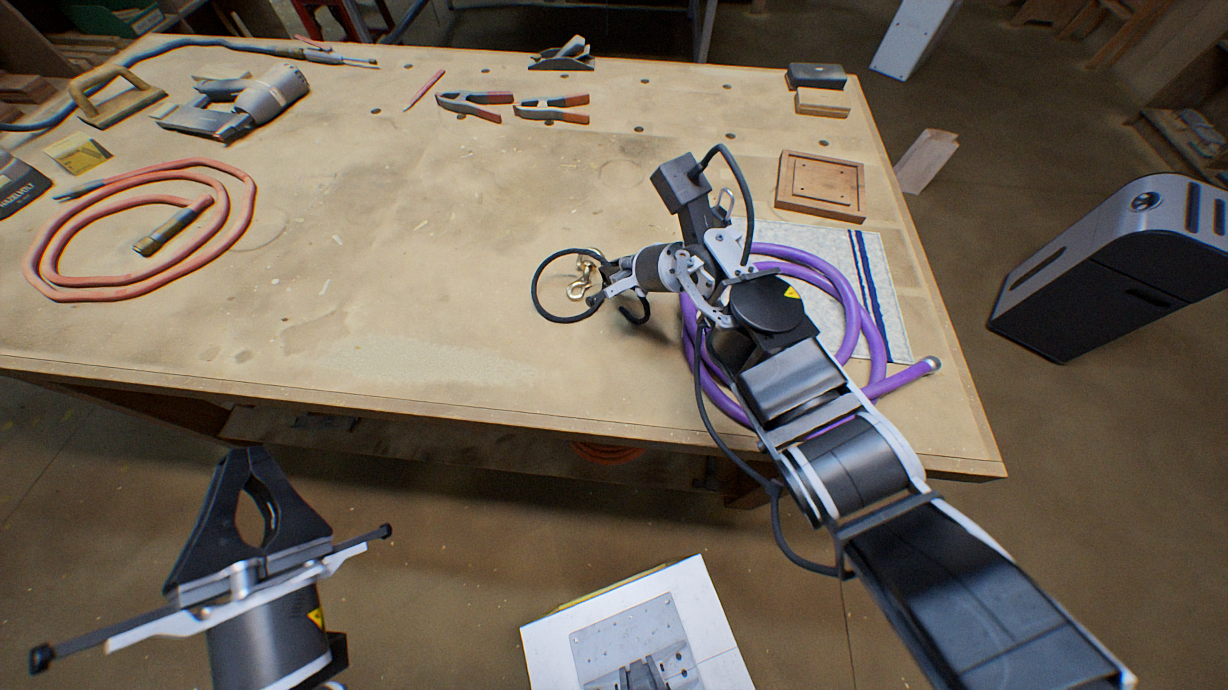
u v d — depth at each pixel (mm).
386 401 525
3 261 639
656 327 586
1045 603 171
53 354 554
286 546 274
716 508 1261
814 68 899
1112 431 1398
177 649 1066
